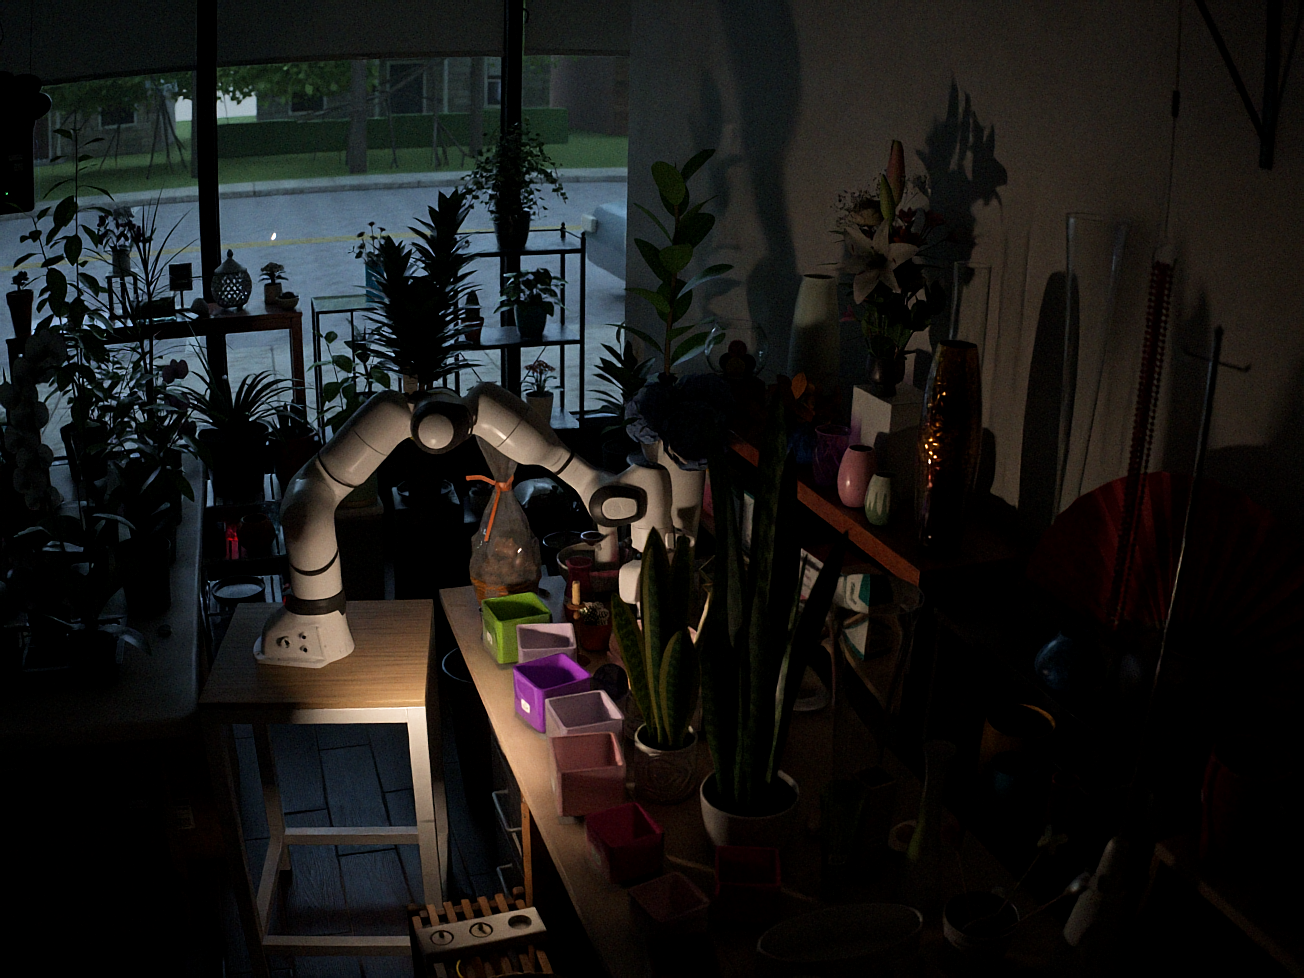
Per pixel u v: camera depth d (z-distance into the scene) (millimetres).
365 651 2518
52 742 2203
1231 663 1558
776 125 3217
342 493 2435
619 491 2447
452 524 3923
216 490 4093
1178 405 1880
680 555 1993
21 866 2443
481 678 2504
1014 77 2192
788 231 3219
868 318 2471
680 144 3915
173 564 3013
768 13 3182
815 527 2812
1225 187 1710
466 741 3181
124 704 2323
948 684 2230
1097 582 1900
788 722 1875
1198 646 1710
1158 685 1444
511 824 2637
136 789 2606
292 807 3244
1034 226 2201
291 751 3523
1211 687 1527
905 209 2640
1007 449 2367
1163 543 1780
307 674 2408
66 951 2539
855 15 2737
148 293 2992
